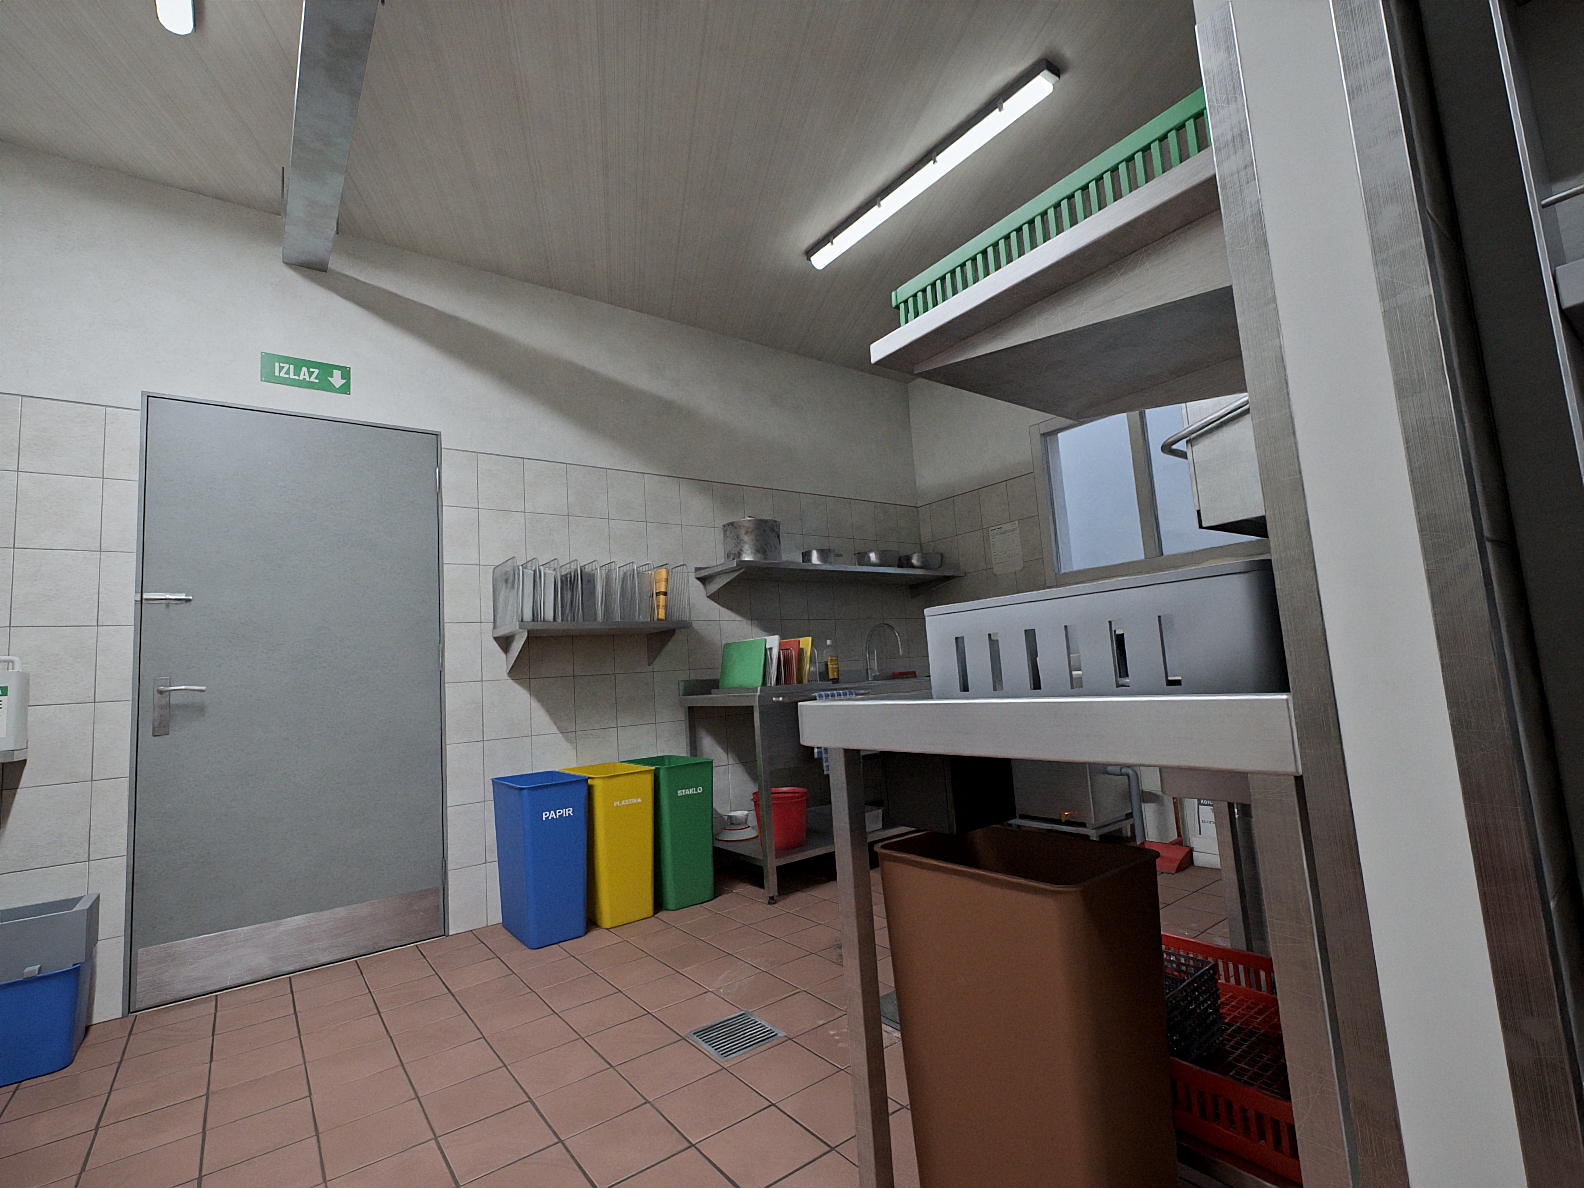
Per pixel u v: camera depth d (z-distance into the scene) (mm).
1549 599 555
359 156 2589
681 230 3136
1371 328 540
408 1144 1555
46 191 2466
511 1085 1762
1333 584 557
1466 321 584
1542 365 559
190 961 2431
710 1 2088
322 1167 1499
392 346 3057
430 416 3112
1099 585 820
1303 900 660
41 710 2299
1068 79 2457
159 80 2225
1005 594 4335
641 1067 1805
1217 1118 1082
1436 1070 506
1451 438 503
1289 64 585
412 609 2974
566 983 2353
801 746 3217
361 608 2865
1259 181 602
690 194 2909
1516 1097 474
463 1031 2063
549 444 3413
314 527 2806
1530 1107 468
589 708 3364
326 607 2795
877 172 2854
